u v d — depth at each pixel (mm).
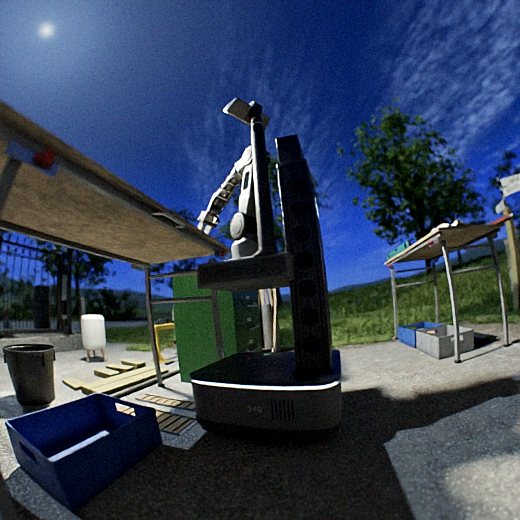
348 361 1565
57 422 416
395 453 429
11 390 610
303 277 720
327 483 377
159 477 391
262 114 873
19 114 174
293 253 740
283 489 375
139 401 919
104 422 610
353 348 1985
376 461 420
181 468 449
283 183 790
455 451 335
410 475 322
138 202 566
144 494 312
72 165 331
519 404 363
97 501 242
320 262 711
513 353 729
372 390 939
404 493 272
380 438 527
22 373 561
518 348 753
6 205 368
